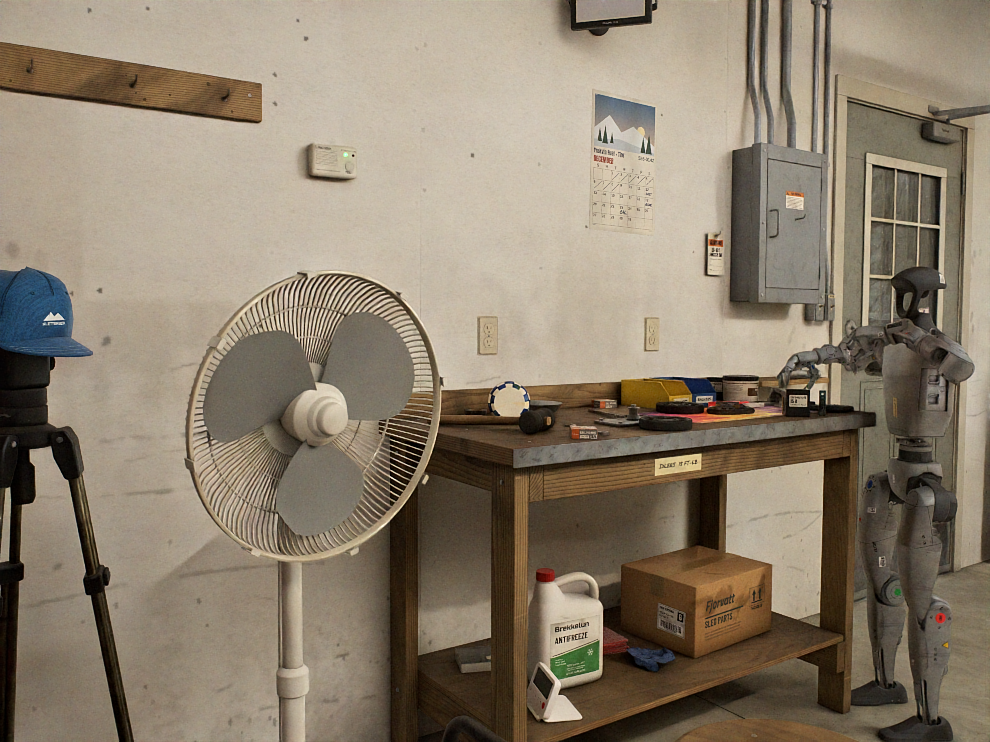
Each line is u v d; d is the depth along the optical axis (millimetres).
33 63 1755
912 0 3590
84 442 1861
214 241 2000
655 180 2790
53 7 1788
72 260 1831
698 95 2888
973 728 2434
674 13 2808
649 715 2516
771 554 3221
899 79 3560
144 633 1950
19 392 1490
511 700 1831
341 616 2227
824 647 2525
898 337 2270
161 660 1974
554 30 2533
